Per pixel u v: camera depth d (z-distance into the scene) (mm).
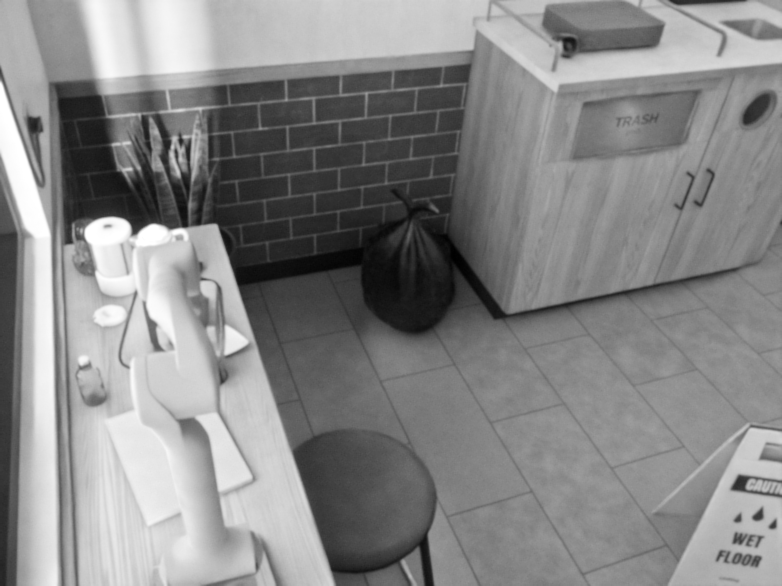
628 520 2210
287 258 2964
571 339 2841
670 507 2166
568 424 2496
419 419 2470
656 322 2956
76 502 1097
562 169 2402
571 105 2244
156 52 2268
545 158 2344
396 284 2601
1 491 1012
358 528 1384
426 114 2758
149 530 1068
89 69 2230
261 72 2412
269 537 1072
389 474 1487
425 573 1531
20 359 1262
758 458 1773
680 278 3039
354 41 2477
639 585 2045
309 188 2784
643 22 2454
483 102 2642
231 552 886
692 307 3049
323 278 3039
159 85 2319
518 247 2597
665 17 2716
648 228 2755
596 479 2322
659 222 2756
